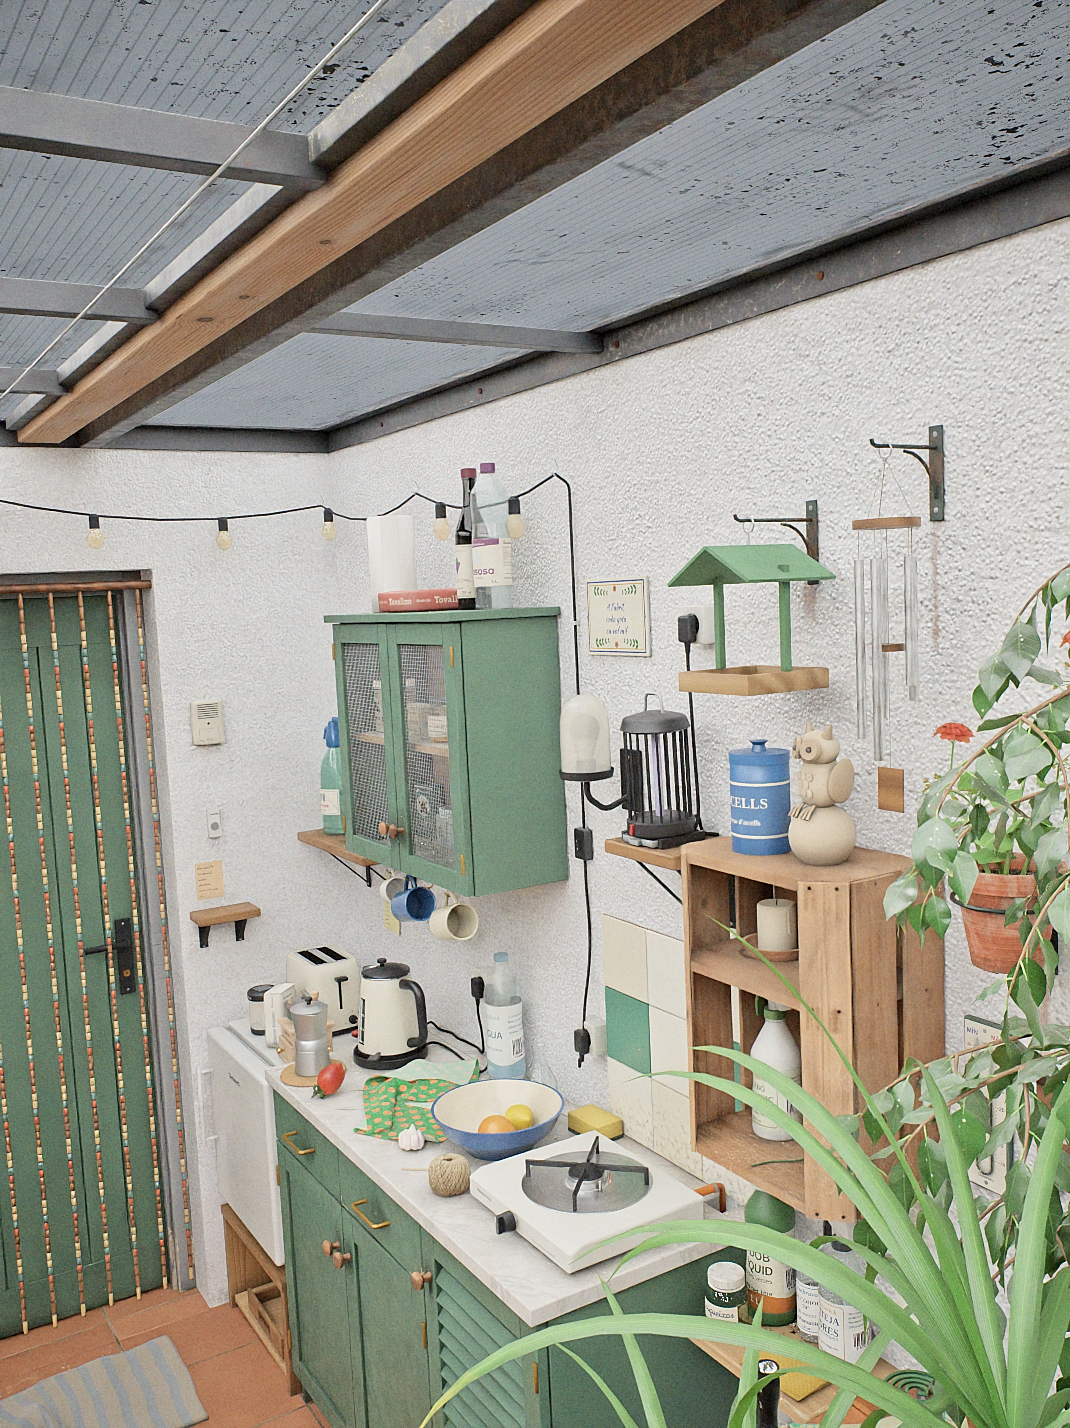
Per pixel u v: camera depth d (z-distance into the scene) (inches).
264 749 135.18
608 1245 78.90
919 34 43.75
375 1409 101.28
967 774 62.61
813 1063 66.11
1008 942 59.07
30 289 69.73
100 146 46.06
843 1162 66.19
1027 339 60.88
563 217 63.16
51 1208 133.32
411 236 57.99
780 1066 74.61
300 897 138.43
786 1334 78.63
